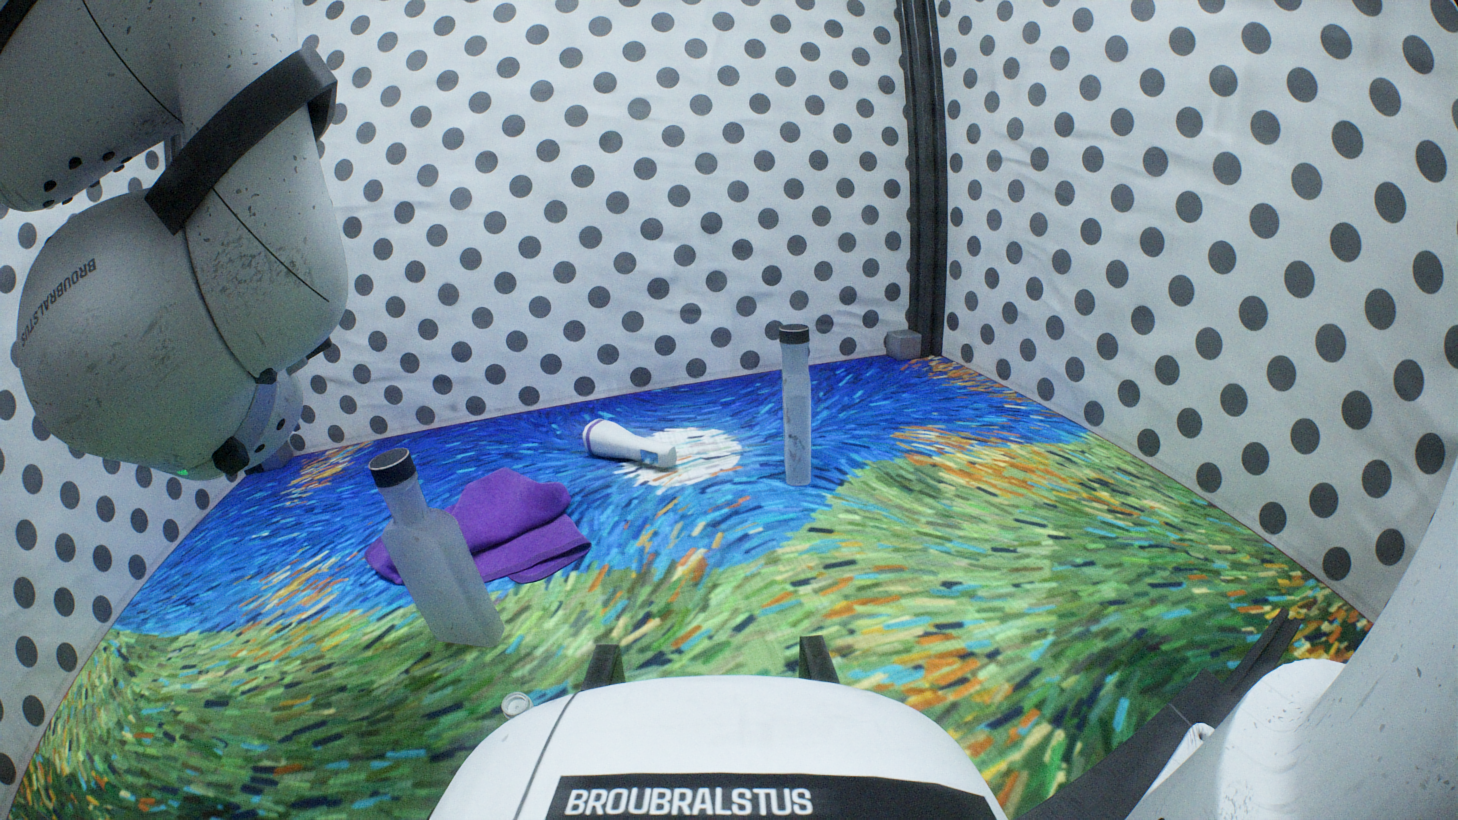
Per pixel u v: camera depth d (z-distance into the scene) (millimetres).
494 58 424
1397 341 97
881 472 401
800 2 467
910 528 329
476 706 215
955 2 426
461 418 586
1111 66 277
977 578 273
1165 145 259
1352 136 89
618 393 625
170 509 331
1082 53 300
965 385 562
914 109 541
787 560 313
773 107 522
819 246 608
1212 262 251
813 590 285
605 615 279
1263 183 182
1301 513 191
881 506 357
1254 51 138
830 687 53
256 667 213
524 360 578
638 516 374
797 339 354
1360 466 137
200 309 78
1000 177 474
